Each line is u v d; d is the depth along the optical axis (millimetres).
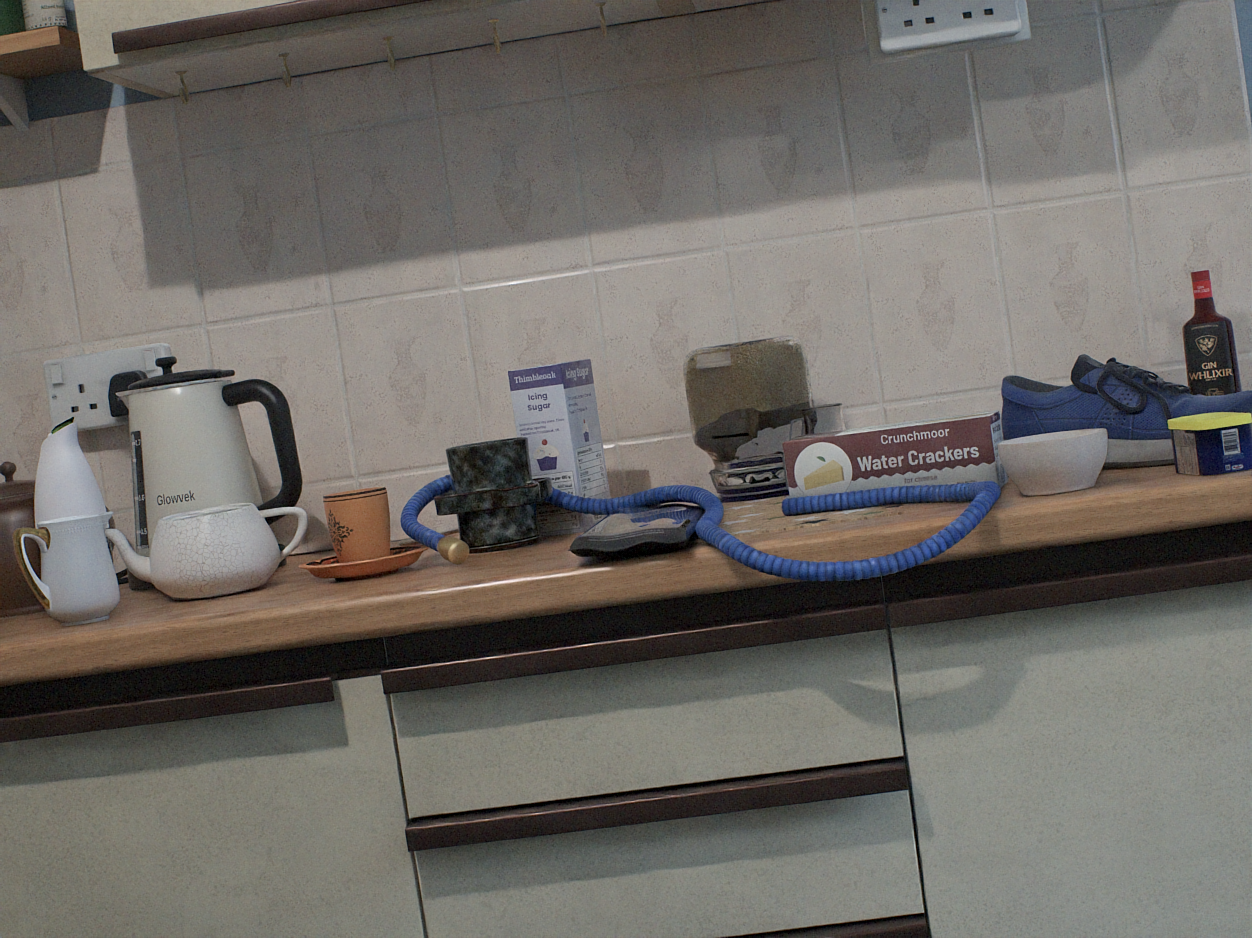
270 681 2149
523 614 2104
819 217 2658
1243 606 2071
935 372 2661
